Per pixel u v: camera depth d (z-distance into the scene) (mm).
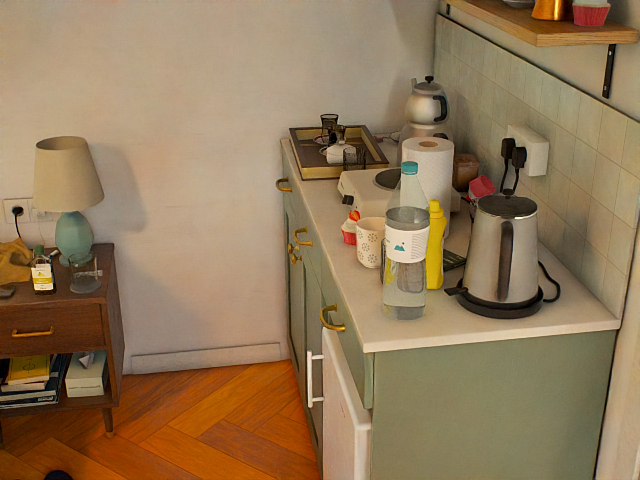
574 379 1736
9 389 2660
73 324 2534
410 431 1721
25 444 2727
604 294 1732
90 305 2517
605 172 1691
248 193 2891
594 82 1734
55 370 2775
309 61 2740
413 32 2757
